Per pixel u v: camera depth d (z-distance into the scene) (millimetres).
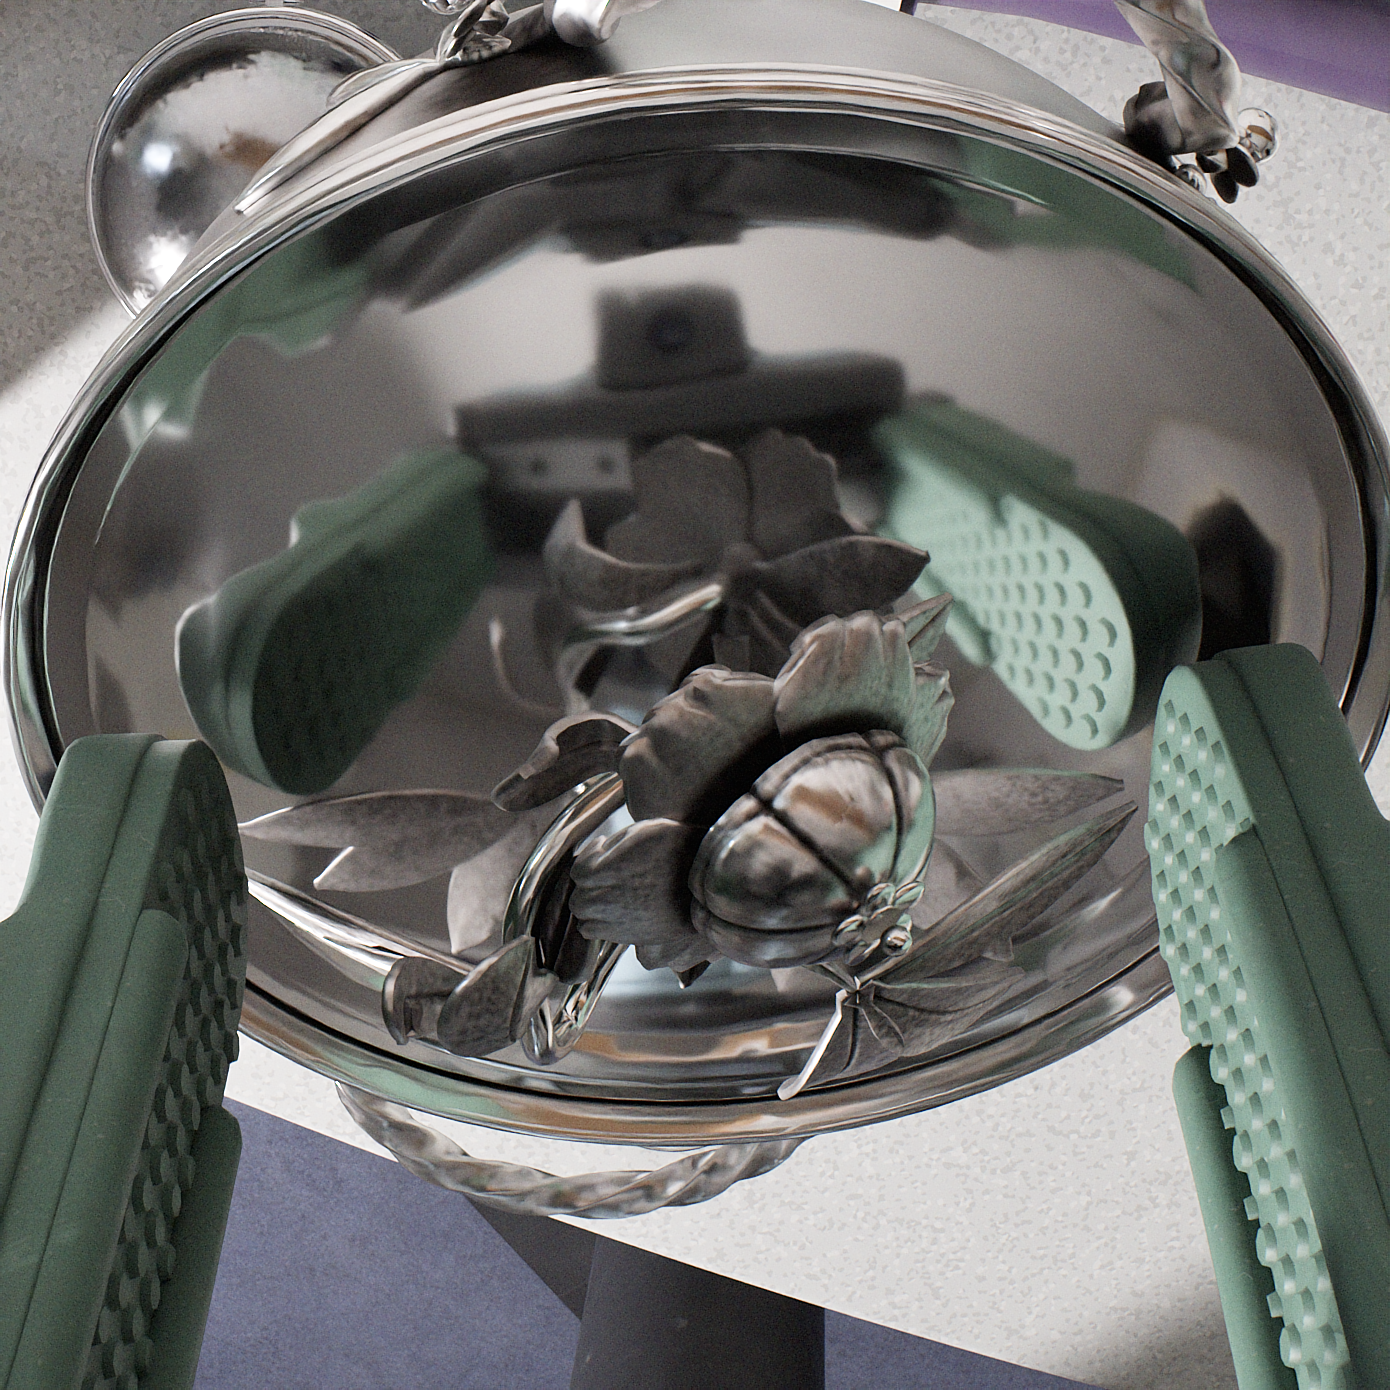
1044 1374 1257
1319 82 362
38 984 125
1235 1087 114
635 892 123
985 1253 451
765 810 119
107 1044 121
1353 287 392
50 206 476
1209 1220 112
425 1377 1401
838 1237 462
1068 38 403
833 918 117
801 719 120
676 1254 476
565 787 135
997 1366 1267
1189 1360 439
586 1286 1335
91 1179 111
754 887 117
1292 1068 97
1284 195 394
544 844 136
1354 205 389
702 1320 792
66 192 475
